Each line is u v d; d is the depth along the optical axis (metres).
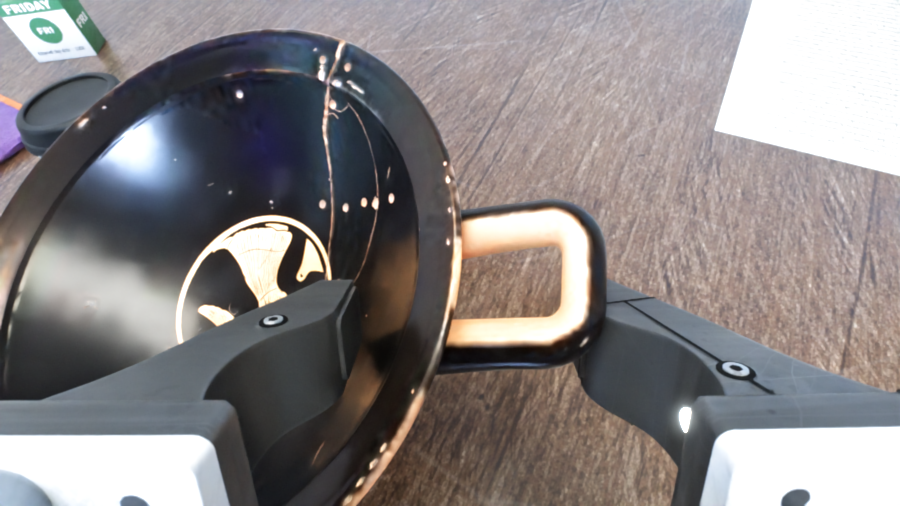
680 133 0.384
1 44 0.536
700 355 0.083
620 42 0.461
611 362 0.101
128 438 0.050
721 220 0.332
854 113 0.385
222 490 0.053
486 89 0.432
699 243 0.322
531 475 0.246
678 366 0.088
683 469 0.059
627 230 0.332
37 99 0.284
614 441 0.253
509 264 0.322
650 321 0.097
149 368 0.081
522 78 0.438
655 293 0.302
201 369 0.080
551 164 0.373
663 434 0.095
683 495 0.059
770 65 0.427
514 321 0.102
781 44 0.444
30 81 0.488
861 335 0.278
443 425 0.263
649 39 0.462
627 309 0.102
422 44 0.480
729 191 0.346
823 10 0.473
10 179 0.403
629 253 0.321
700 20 0.475
